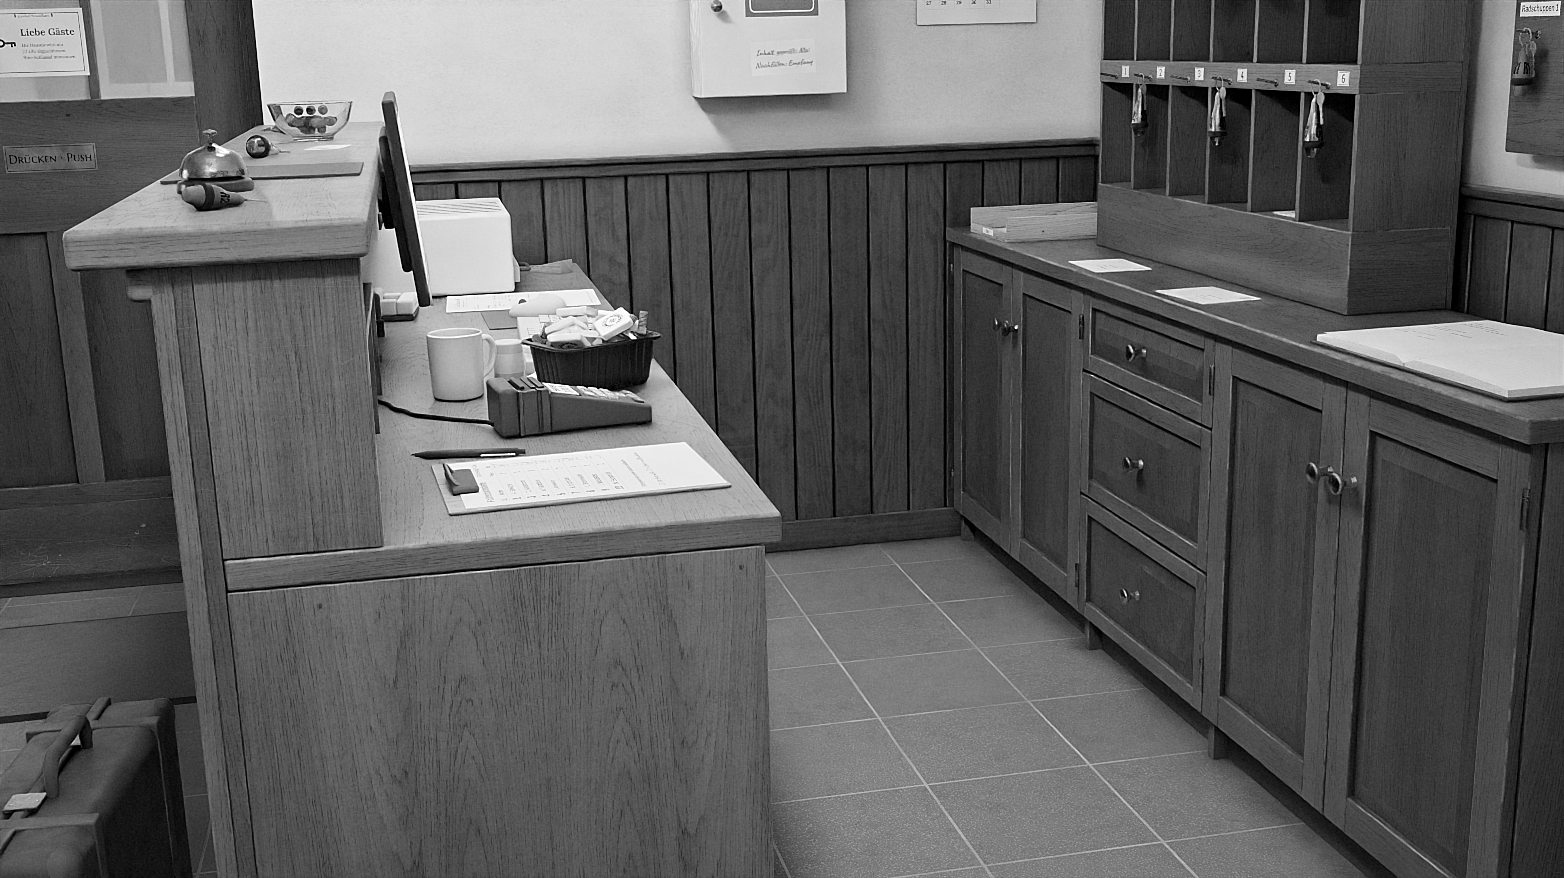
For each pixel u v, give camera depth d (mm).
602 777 1828
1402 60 2608
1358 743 2448
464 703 1774
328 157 2523
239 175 2147
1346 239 2669
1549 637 2059
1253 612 2718
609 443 2134
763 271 4028
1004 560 4038
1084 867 2580
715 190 3958
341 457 1687
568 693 1797
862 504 4220
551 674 1788
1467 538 2138
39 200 3880
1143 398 3078
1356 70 2604
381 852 1792
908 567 4052
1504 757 2092
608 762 1825
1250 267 2983
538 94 3836
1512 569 2048
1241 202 3144
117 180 3907
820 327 4090
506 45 3796
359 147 2756
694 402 4064
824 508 4200
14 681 3446
